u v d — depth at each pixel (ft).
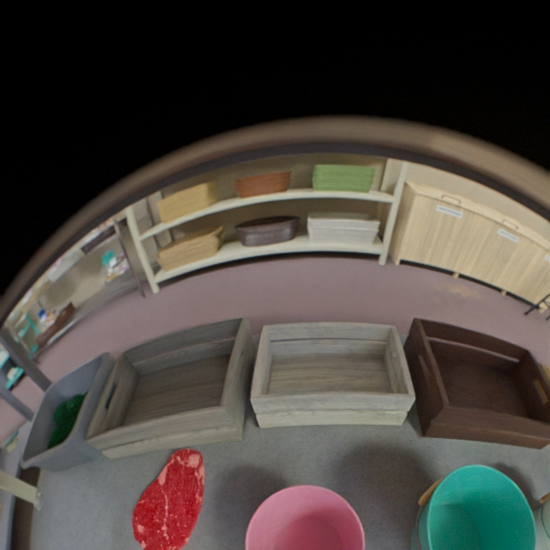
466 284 3.843
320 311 3.163
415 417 2.114
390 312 3.269
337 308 3.203
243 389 1.897
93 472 1.804
